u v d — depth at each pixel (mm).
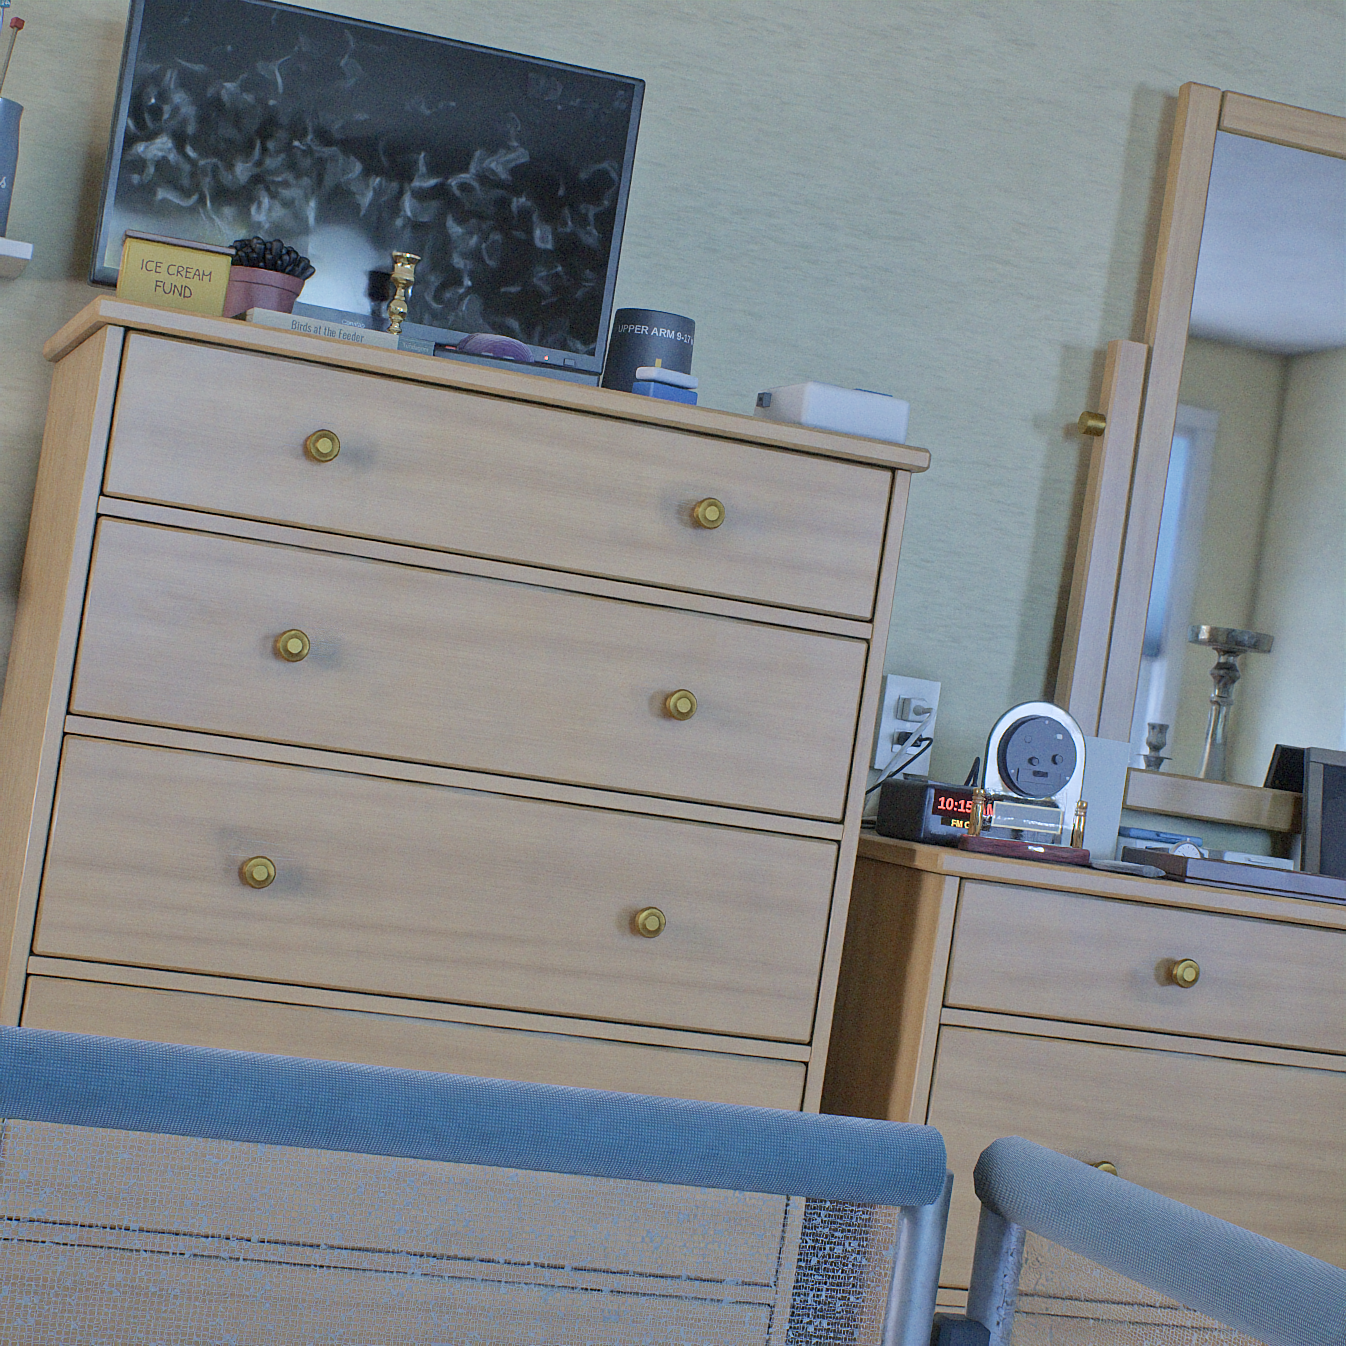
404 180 3046
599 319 3106
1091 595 3458
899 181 3466
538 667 2827
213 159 2991
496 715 2815
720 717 2886
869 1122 1380
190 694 2724
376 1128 1291
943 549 3493
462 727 2805
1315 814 3500
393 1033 2790
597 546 2843
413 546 2875
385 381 2775
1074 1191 1304
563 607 2834
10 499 3154
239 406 2733
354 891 2776
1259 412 3538
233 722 2737
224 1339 1293
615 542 2849
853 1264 3016
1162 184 3573
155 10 2973
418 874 2795
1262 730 3548
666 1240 2879
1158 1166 3023
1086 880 2976
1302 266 3553
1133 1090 3012
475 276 3068
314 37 3018
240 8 2996
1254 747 3545
